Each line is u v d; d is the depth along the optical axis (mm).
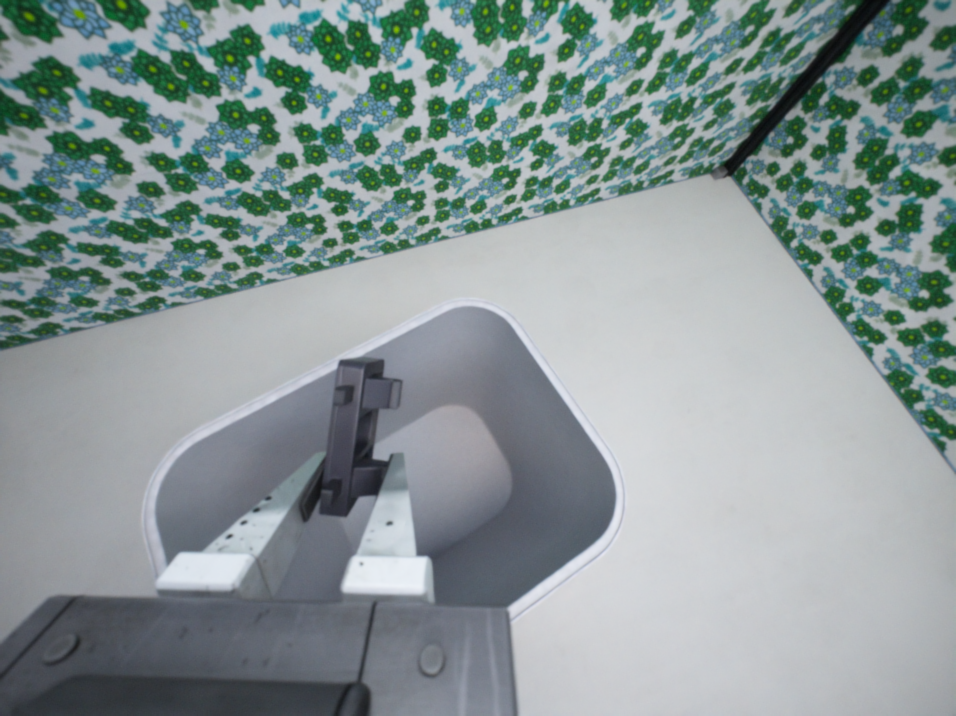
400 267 649
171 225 469
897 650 457
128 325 602
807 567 488
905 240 516
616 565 486
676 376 583
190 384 567
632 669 446
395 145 462
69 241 447
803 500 519
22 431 538
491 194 598
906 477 532
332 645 88
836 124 554
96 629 92
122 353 584
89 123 343
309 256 601
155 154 386
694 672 446
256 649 87
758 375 585
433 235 649
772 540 500
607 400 567
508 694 79
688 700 436
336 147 440
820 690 442
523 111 474
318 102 388
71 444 533
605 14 395
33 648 89
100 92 325
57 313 548
